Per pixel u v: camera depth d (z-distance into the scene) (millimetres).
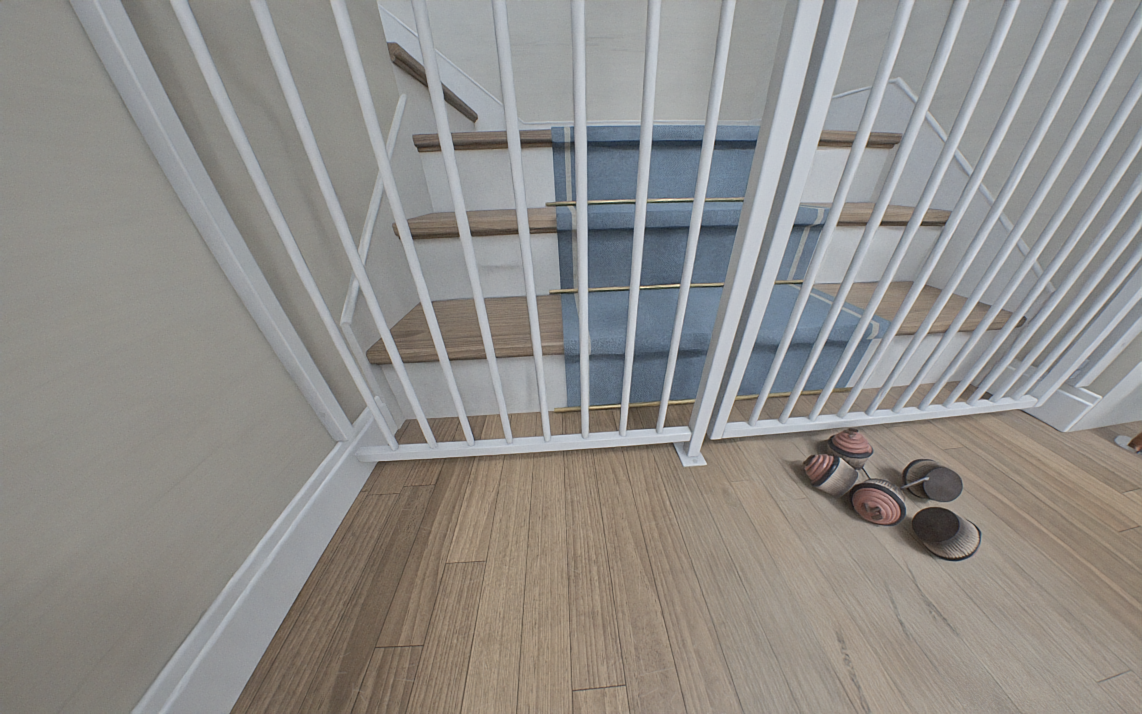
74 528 194
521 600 359
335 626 335
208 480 287
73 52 198
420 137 747
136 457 234
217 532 290
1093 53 458
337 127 500
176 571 252
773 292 733
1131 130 430
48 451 185
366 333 536
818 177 875
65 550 188
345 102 521
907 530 407
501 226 654
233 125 251
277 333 355
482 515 457
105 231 221
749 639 317
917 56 749
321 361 448
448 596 363
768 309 639
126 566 219
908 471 450
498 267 726
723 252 737
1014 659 276
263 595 318
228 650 275
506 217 650
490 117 1416
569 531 432
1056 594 319
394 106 692
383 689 289
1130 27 241
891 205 820
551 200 870
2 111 167
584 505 467
